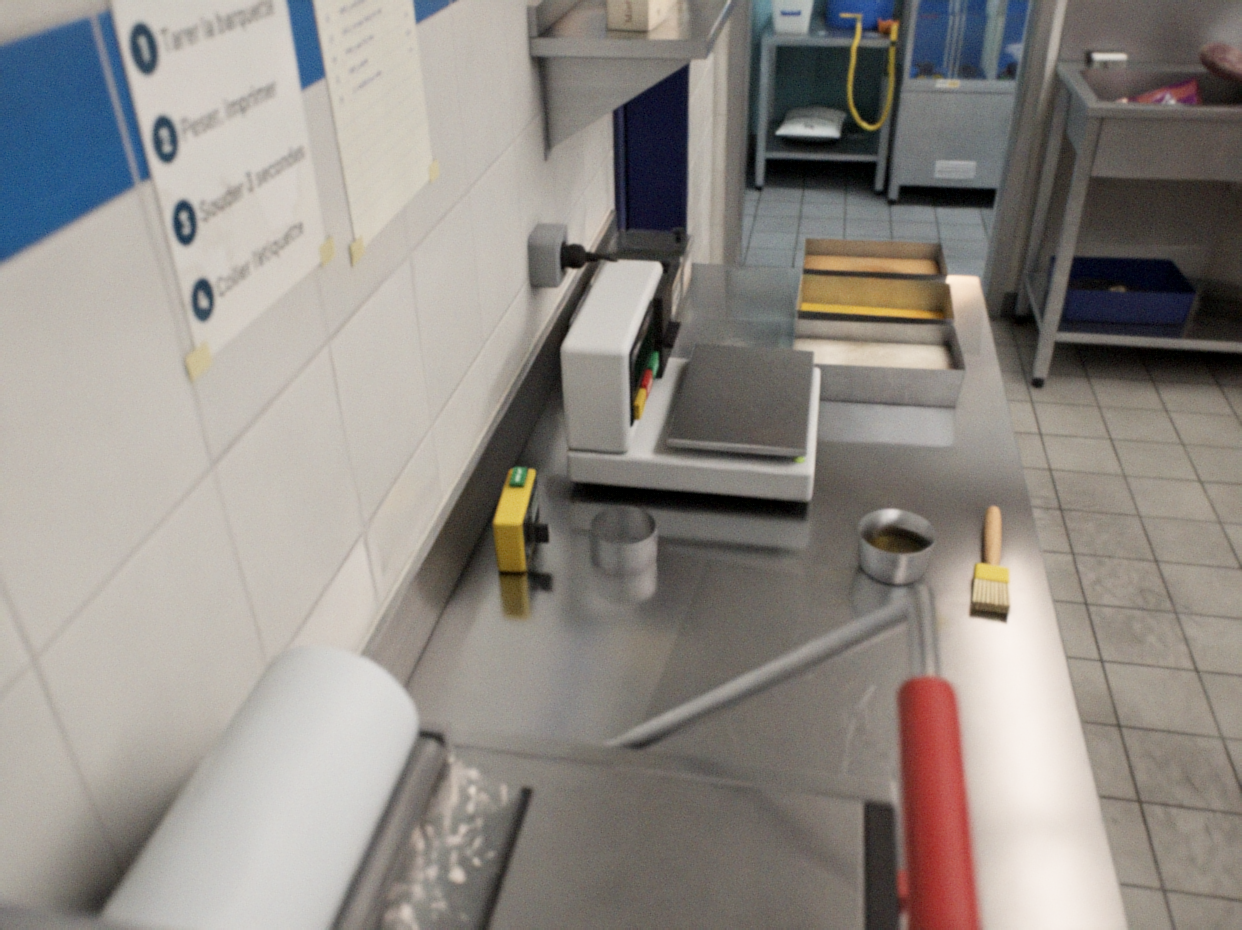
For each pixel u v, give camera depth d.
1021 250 3.802
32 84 0.558
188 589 0.740
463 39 1.193
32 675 0.594
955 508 1.387
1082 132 3.077
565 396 1.363
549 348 1.635
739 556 1.312
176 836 0.534
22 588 0.580
